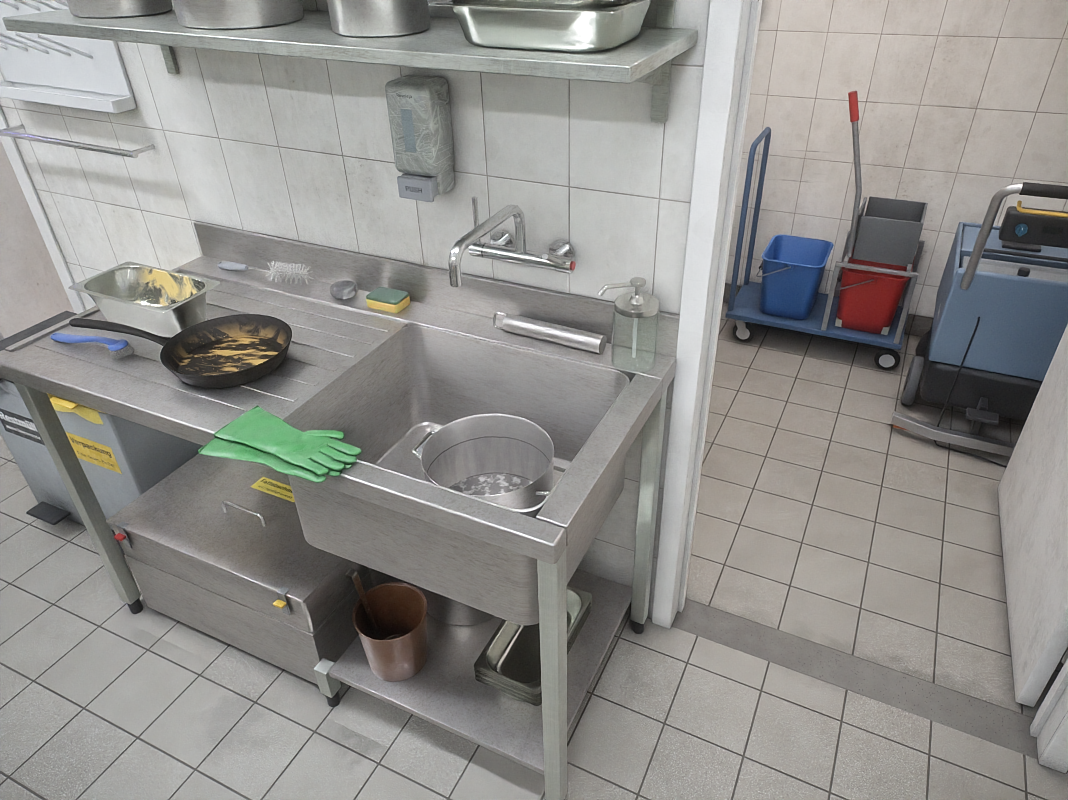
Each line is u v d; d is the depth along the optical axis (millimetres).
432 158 1615
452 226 1795
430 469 1686
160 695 2045
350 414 1736
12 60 2162
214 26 1438
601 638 1975
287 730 1948
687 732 1915
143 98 2029
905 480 2693
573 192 1608
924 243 3323
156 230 2291
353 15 1323
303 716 1980
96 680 2091
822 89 3190
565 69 1132
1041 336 2575
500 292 1818
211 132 1984
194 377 1599
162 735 1949
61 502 2579
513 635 1920
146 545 2050
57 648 2184
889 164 3224
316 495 1539
